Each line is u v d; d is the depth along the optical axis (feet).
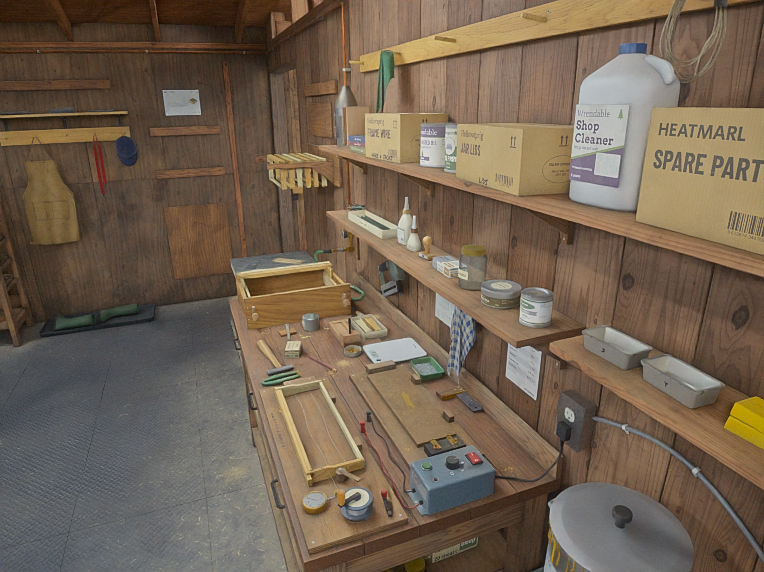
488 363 5.282
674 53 2.840
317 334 7.109
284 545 6.532
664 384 2.727
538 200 3.102
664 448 3.243
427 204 6.125
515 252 4.573
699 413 2.551
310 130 10.900
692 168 2.180
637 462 3.525
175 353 12.682
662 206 2.355
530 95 4.077
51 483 8.210
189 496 7.955
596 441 3.896
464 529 4.191
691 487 3.124
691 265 2.935
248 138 15.189
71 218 13.864
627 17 3.030
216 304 15.846
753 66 2.451
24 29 12.324
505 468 4.428
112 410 10.267
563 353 3.242
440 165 4.818
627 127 2.606
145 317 14.839
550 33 3.673
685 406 2.614
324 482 4.207
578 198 2.986
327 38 8.984
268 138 15.406
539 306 3.754
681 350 3.075
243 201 15.718
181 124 14.382
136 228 14.797
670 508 3.298
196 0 12.327
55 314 14.681
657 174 2.358
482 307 4.212
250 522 7.446
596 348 3.159
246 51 14.414
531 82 4.043
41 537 7.135
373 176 7.738
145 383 11.291
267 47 14.485
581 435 3.880
